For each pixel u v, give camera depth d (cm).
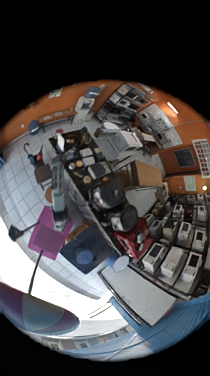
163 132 151.7
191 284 73.6
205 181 148.4
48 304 11.9
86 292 214.6
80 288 201.3
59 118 77.5
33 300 9.1
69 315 14.3
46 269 146.9
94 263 129.9
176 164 283.7
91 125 139.9
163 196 291.5
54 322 8.4
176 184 281.4
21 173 91.7
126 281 167.1
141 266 162.2
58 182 42.2
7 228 89.3
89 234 119.1
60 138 44.3
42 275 140.1
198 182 181.0
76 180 77.8
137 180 129.8
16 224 103.9
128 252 116.3
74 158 71.1
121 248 123.8
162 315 57.9
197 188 199.4
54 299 154.0
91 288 222.7
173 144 164.7
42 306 9.7
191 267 77.4
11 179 79.2
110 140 101.2
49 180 132.7
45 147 104.5
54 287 157.0
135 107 79.3
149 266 146.9
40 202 131.0
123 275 186.1
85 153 75.6
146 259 150.3
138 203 271.7
